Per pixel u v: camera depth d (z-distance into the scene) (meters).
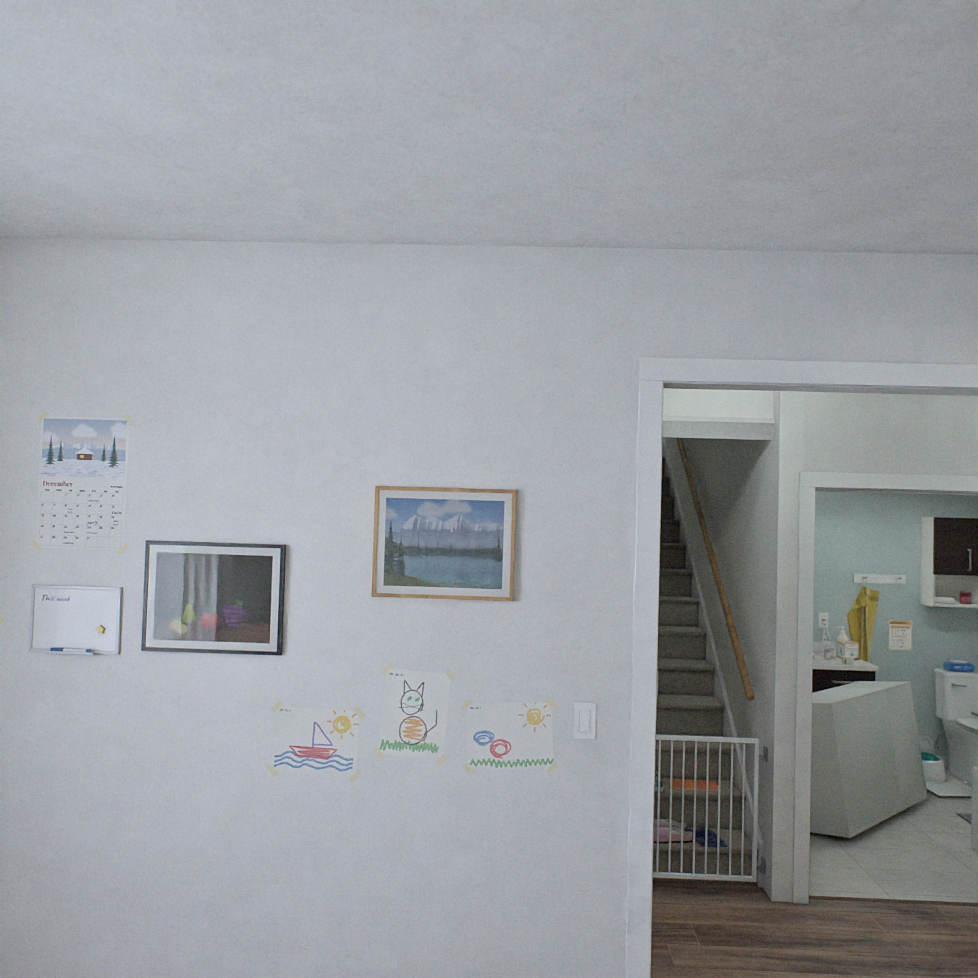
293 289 2.741
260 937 2.672
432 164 2.107
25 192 2.376
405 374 2.719
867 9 1.427
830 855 4.650
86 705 2.716
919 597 6.462
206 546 2.701
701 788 4.588
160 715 2.707
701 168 2.085
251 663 2.703
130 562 2.728
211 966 2.674
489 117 1.851
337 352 2.729
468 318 2.719
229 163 2.137
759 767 4.327
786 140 1.920
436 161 2.089
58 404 2.754
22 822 2.710
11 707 2.724
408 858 2.665
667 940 3.651
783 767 4.084
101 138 2.013
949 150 1.947
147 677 2.713
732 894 4.124
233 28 1.538
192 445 2.734
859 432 4.128
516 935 2.645
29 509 2.745
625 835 2.645
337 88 1.744
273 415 2.729
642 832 2.629
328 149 2.038
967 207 2.286
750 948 3.602
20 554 2.741
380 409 2.718
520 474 2.695
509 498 2.674
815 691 5.929
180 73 1.702
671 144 1.957
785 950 3.594
